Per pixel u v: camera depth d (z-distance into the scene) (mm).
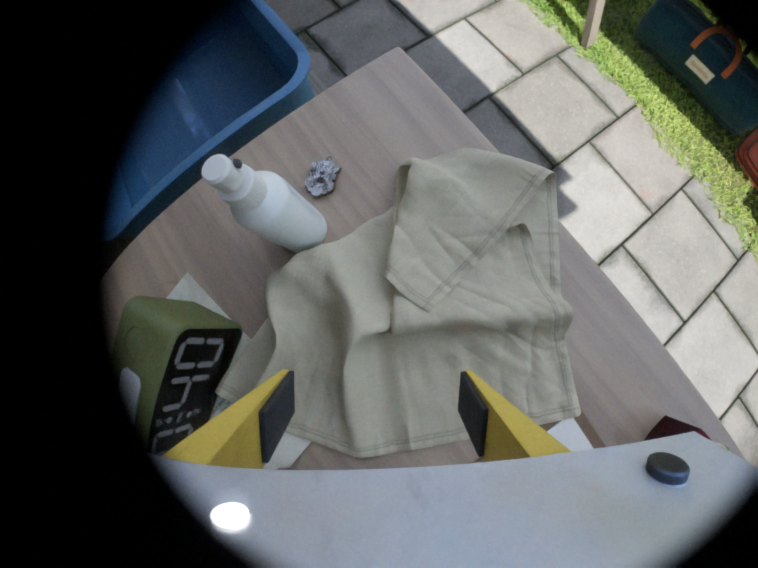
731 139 1322
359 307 228
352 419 226
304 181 268
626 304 270
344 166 272
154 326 167
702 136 1308
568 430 246
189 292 246
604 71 1311
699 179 1265
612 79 1305
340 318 237
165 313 176
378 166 274
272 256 256
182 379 185
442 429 243
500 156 270
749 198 1269
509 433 83
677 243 1214
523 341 256
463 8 1327
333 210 266
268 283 226
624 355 263
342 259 240
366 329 222
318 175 264
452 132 284
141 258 247
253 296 250
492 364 253
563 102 1278
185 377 187
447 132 284
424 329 238
